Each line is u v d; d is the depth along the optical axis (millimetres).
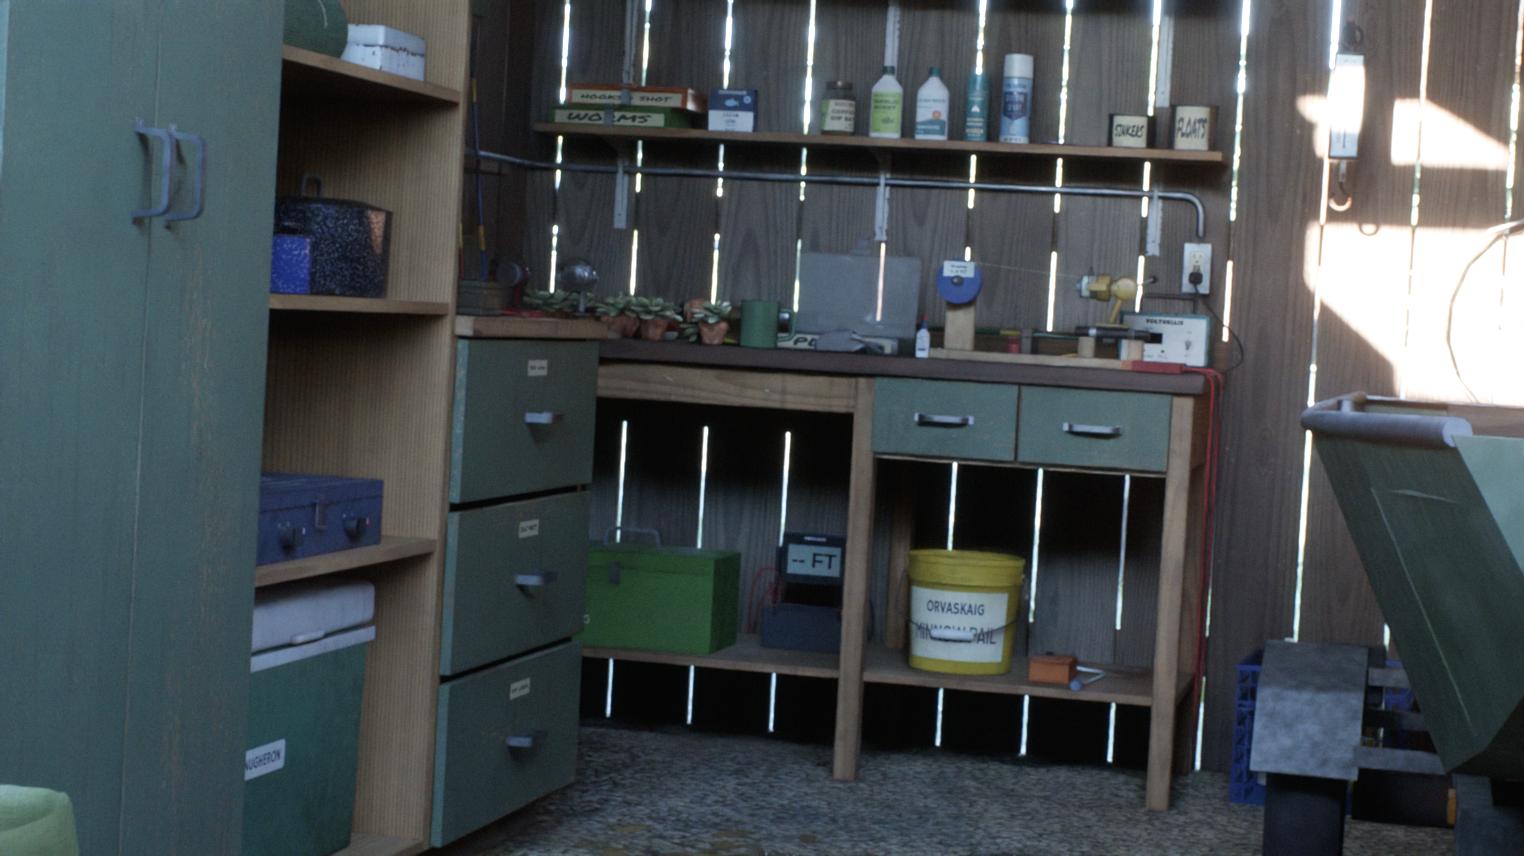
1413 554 2707
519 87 6310
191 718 3406
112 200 3116
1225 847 5182
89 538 3115
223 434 3442
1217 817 5501
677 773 5651
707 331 5834
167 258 3260
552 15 6382
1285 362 6021
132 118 3150
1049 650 6153
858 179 6207
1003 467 6167
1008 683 5644
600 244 6369
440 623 4313
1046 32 6123
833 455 6255
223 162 3391
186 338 3323
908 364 5602
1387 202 5964
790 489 6280
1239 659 6058
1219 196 6045
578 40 6369
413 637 4297
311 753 4025
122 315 3158
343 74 3814
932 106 6059
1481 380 5928
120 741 3223
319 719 4043
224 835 3524
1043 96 6128
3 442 2913
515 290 5897
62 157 2997
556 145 6388
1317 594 6017
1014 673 5813
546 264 6399
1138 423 5507
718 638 5888
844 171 6234
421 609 4293
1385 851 5236
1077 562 6135
